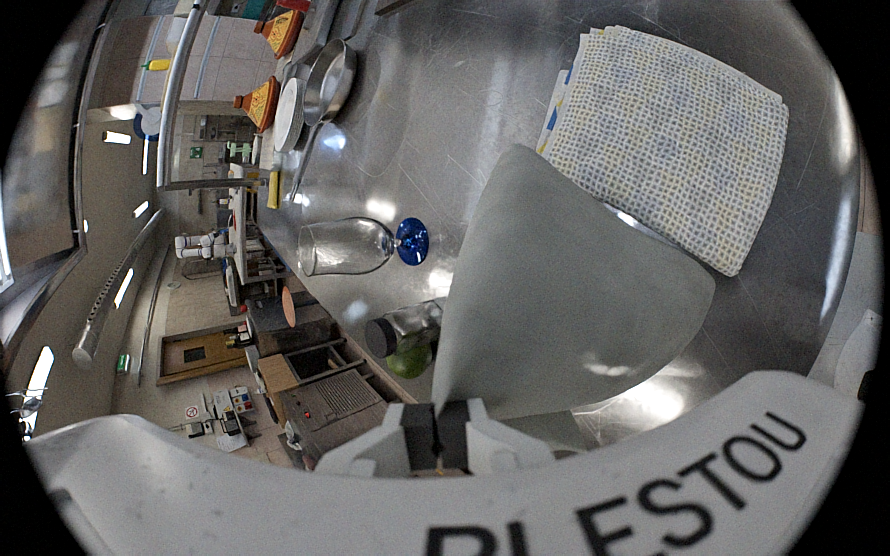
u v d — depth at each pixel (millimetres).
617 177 198
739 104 96
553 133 241
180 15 395
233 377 2405
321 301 726
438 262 395
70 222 469
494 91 287
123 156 1972
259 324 2055
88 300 1170
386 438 62
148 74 831
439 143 361
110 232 1829
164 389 1792
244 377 2472
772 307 112
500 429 61
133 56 617
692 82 125
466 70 306
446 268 386
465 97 317
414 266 432
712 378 160
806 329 77
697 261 171
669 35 126
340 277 618
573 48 206
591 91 196
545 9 207
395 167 432
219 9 1210
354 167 521
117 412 1167
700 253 157
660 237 195
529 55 243
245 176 2168
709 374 163
